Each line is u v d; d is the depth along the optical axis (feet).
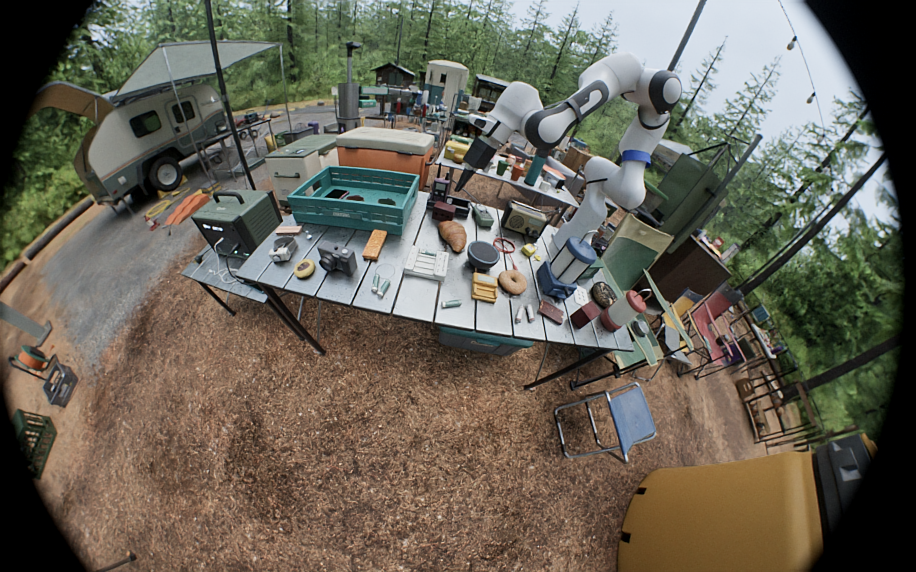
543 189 3.775
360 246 1.812
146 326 2.044
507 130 1.451
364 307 1.441
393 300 1.528
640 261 3.531
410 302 1.547
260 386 2.527
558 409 3.256
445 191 2.272
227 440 1.803
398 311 1.477
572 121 1.137
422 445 2.667
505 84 25.638
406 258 1.826
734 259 15.792
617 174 1.569
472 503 2.190
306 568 1.065
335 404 2.754
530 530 1.931
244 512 1.260
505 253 2.169
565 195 4.007
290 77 29.349
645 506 1.773
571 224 2.291
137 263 2.651
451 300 1.587
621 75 0.846
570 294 1.862
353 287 1.522
